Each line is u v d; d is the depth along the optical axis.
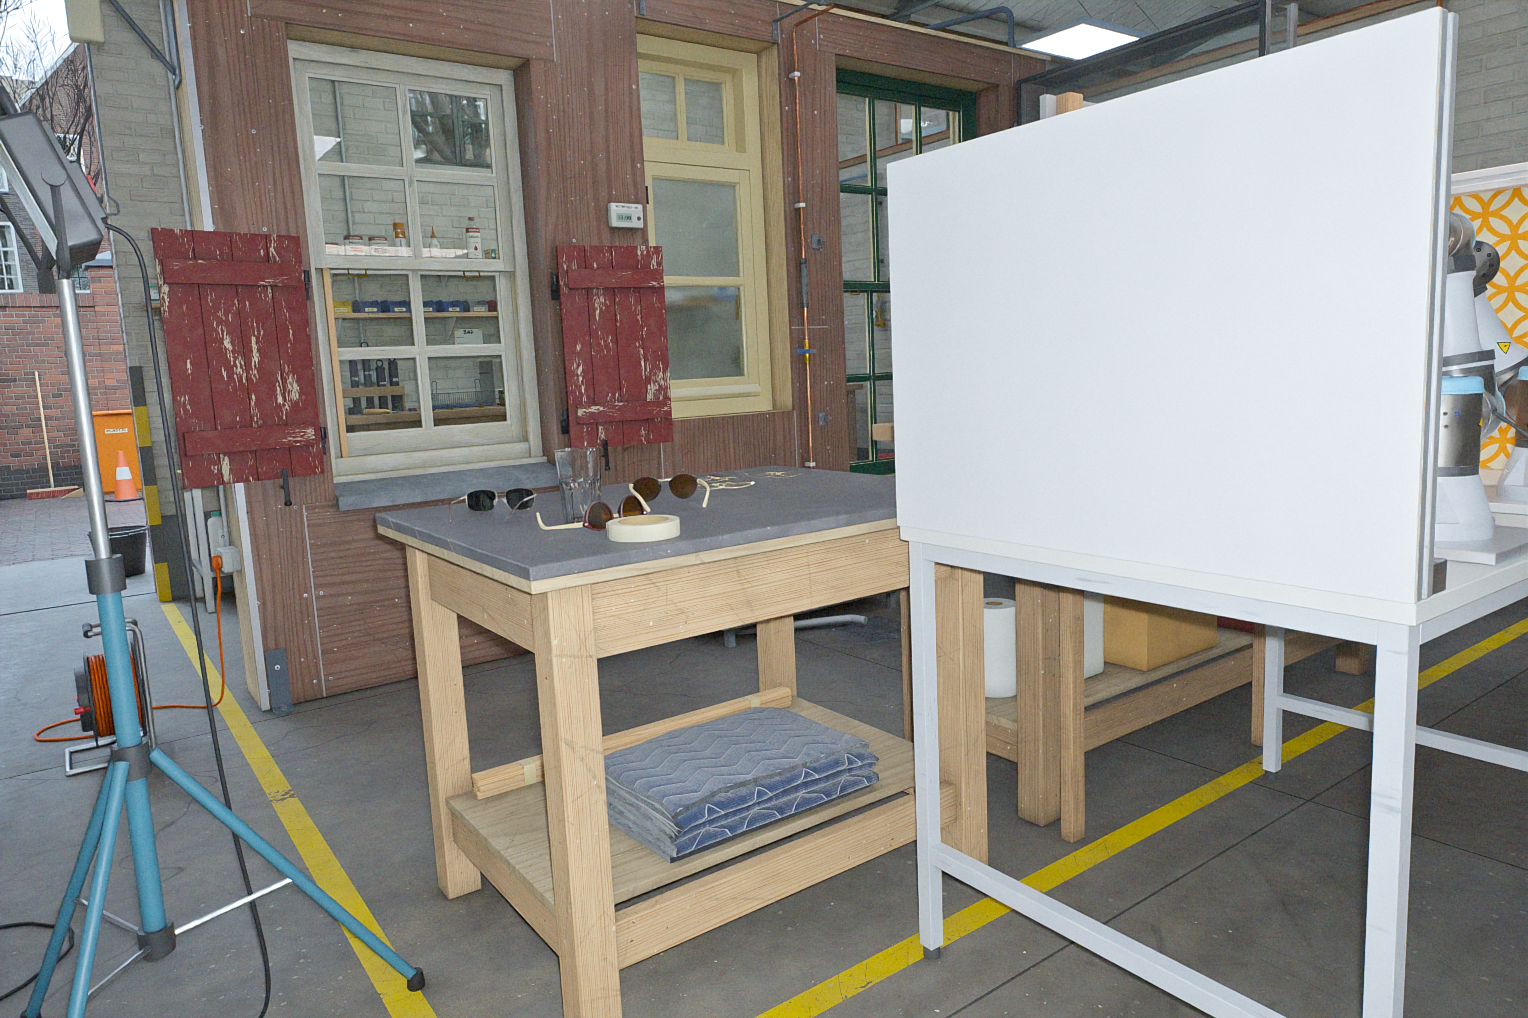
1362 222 1.021
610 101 3.810
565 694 1.443
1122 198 1.244
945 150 1.476
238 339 3.057
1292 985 1.631
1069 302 1.327
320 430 3.263
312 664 3.340
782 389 4.518
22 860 2.288
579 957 1.492
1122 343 1.268
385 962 1.816
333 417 3.540
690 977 1.729
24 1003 1.745
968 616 1.944
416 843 2.279
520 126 3.740
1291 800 2.287
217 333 3.013
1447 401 1.251
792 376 4.445
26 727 3.216
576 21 3.703
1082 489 1.344
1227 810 2.253
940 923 1.747
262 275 3.077
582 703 1.460
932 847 1.711
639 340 3.861
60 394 10.912
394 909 1.998
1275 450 1.122
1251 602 1.183
